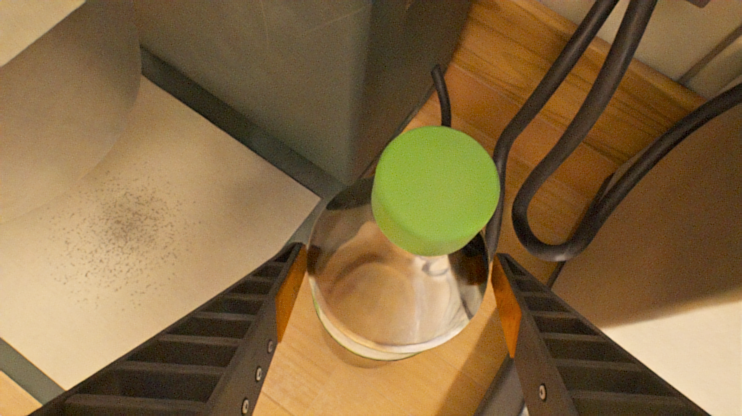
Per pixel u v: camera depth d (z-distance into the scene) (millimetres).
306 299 337
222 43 265
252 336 115
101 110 144
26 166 129
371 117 266
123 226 306
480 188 107
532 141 398
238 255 306
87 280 293
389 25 203
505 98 411
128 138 328
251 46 247
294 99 267
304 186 330
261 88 282
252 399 117
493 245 253
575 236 223
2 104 103
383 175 106
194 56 305
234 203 318
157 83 348
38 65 105
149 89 342
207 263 303
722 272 156
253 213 317
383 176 106
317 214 324
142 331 286
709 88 313
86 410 93
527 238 229
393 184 105
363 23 182
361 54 199
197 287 297
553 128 405
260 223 315
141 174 320
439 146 109
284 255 162
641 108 339
